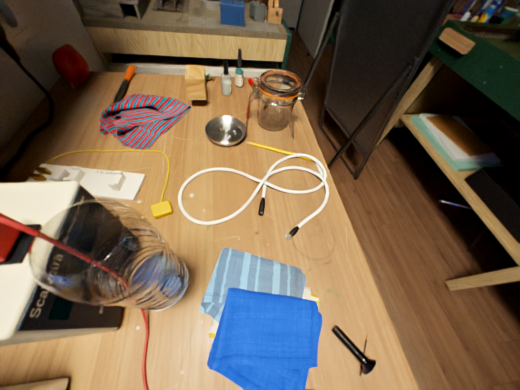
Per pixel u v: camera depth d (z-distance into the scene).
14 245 0.152
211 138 0.434
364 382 0.247
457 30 0.980
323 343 0.265
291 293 0.277
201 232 0.333
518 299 1.134
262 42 0.731
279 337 0.247
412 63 0.796
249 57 0.767
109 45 0.688
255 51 0.753
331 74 1.392
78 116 0.458
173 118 0.482
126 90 0.528
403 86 0.871
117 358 0.238
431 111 1.535
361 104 1.192
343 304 0.293
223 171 0.409
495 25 1.056
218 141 0.450
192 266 0.302
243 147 0.452
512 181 1.115
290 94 0.408
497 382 0.915
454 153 1.161
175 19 0.695
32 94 0.458
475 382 0.908
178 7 0.743
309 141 0.485
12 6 0.384
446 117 1.358
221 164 0.419
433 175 1.624
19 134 0.412
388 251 1.221
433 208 1.437
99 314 0.211
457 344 0.984
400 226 1.327
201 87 0.471
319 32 2.411
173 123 0.472
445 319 1.041
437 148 1.235
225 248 0.309
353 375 0.250
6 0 0.374
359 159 1.646
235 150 0.445
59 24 0.546
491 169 1.062
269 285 0.279
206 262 0.308
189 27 0.671
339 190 1.447
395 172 1.602
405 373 0.256
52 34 0.521
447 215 1.414
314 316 0.263
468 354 0.965
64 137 0.419
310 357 0.248
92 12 0.635
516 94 0.794
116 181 0.346
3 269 0.146
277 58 0.781
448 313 1.058
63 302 0.166
